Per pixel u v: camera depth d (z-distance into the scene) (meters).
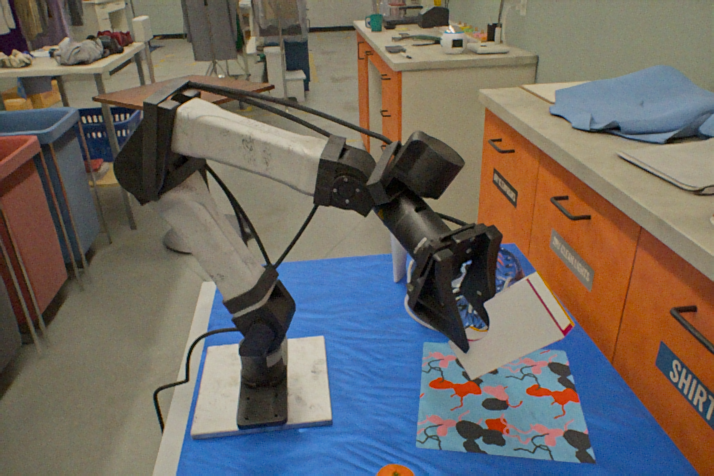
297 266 1.188
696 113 1.183
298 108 0.702
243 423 0.760
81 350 2.146
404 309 1.032
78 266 2.745
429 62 2.414
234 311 0.760
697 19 1.468
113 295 2.495
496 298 0.596
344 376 0.873
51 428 1.789
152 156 0.657
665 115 1.195
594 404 0.802
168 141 0.650
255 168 0.672
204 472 0.717
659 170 0.981
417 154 0.644
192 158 0.721
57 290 2.322
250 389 0.820
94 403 1.885
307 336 0.968
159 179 0.672
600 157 1.086
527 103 1.485
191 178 0.717
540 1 2.399
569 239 1.188
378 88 3.683
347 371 0.883
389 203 0.674
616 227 1.001
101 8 7.005
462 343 0.624
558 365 0.878
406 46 2.804
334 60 7.928
